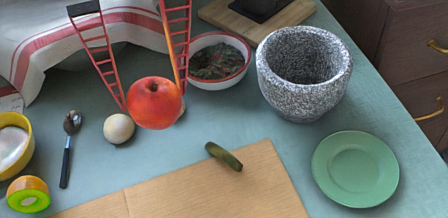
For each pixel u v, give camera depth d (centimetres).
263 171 51.1
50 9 52.7
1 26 49.1
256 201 48.9
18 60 49.9
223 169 51.1
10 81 55.4
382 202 47.8
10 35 48.4
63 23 49.0
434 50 82.1
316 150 51.5
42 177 50.4
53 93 58.2
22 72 52.3
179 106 45.8
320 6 69.7
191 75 55.7
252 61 61.8
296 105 49.1
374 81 60.2
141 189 49.4
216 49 57.7
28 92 55.6
